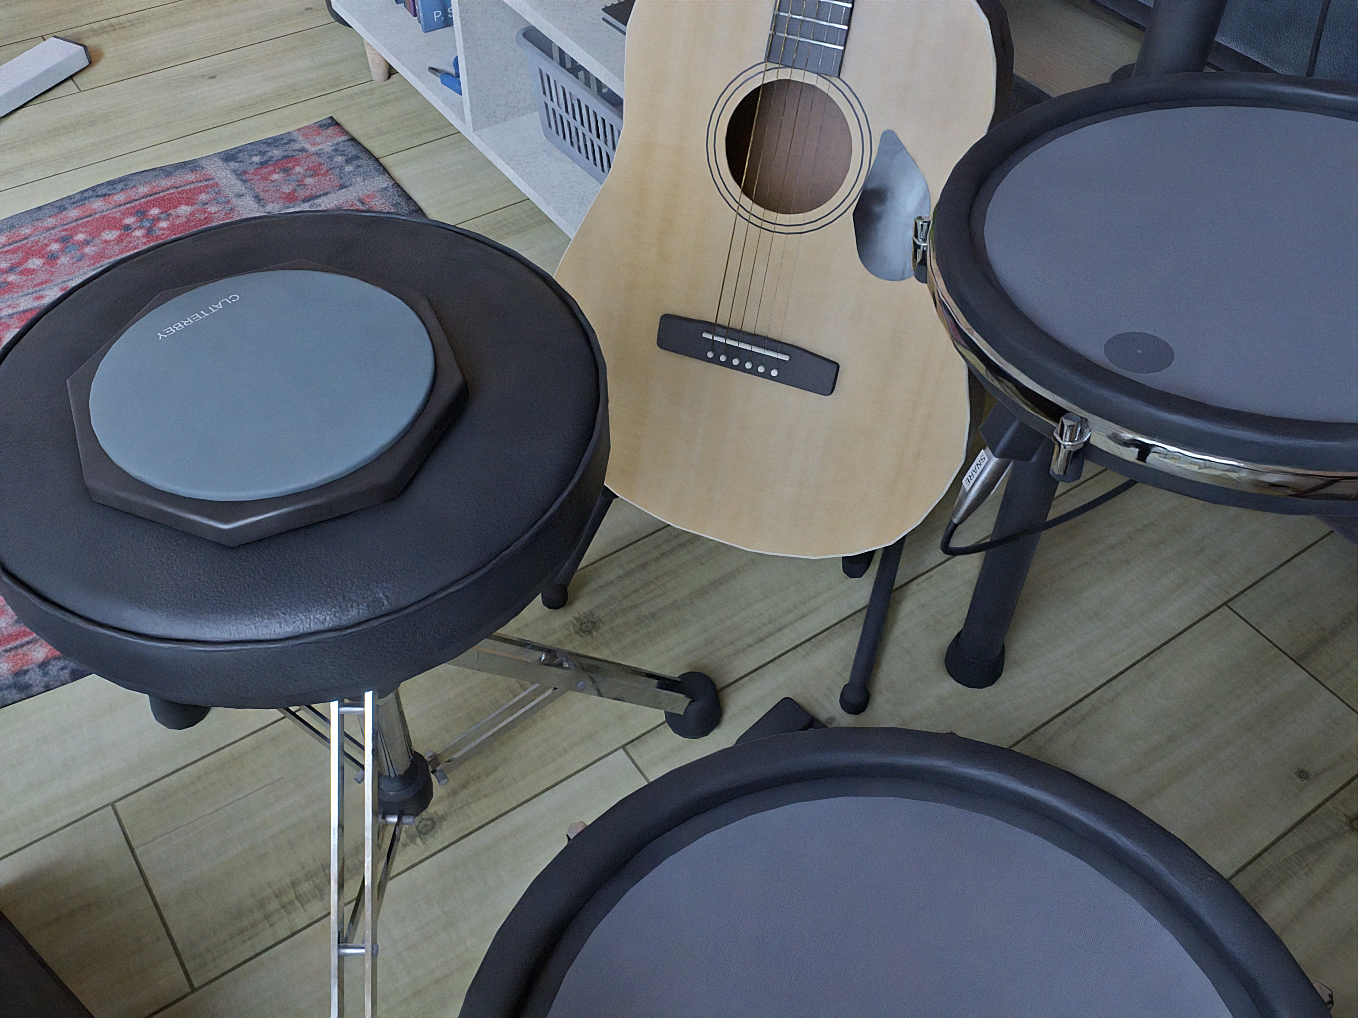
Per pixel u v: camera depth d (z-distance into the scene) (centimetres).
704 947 34.3
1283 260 52.0
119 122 177.7
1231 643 121.4
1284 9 112.5
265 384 63.0
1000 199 56.7
